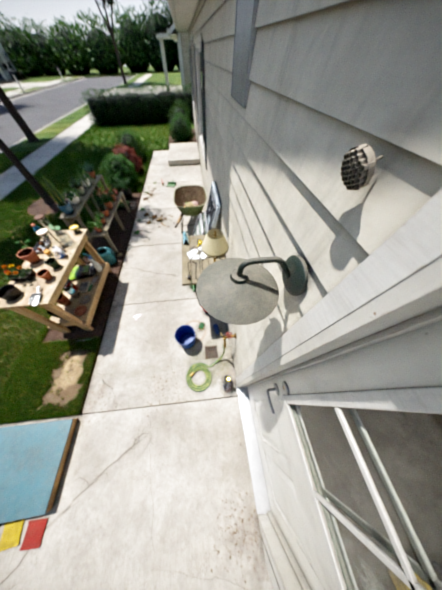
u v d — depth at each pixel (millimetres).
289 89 431
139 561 1214
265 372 816
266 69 545
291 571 879
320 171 355
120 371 1937
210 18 1459
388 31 221
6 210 3888
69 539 1274
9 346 2084
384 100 228
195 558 1216
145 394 1803
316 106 345
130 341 2135
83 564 1211
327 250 358
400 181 223
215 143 1801
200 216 2289
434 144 184
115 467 1490
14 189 4452
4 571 1200
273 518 1244
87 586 1161
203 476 1449
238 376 1627
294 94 412
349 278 300
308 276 433
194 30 3067
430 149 187
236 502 1363
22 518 1257
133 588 1153
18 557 1233
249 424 1639
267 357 763
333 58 303
